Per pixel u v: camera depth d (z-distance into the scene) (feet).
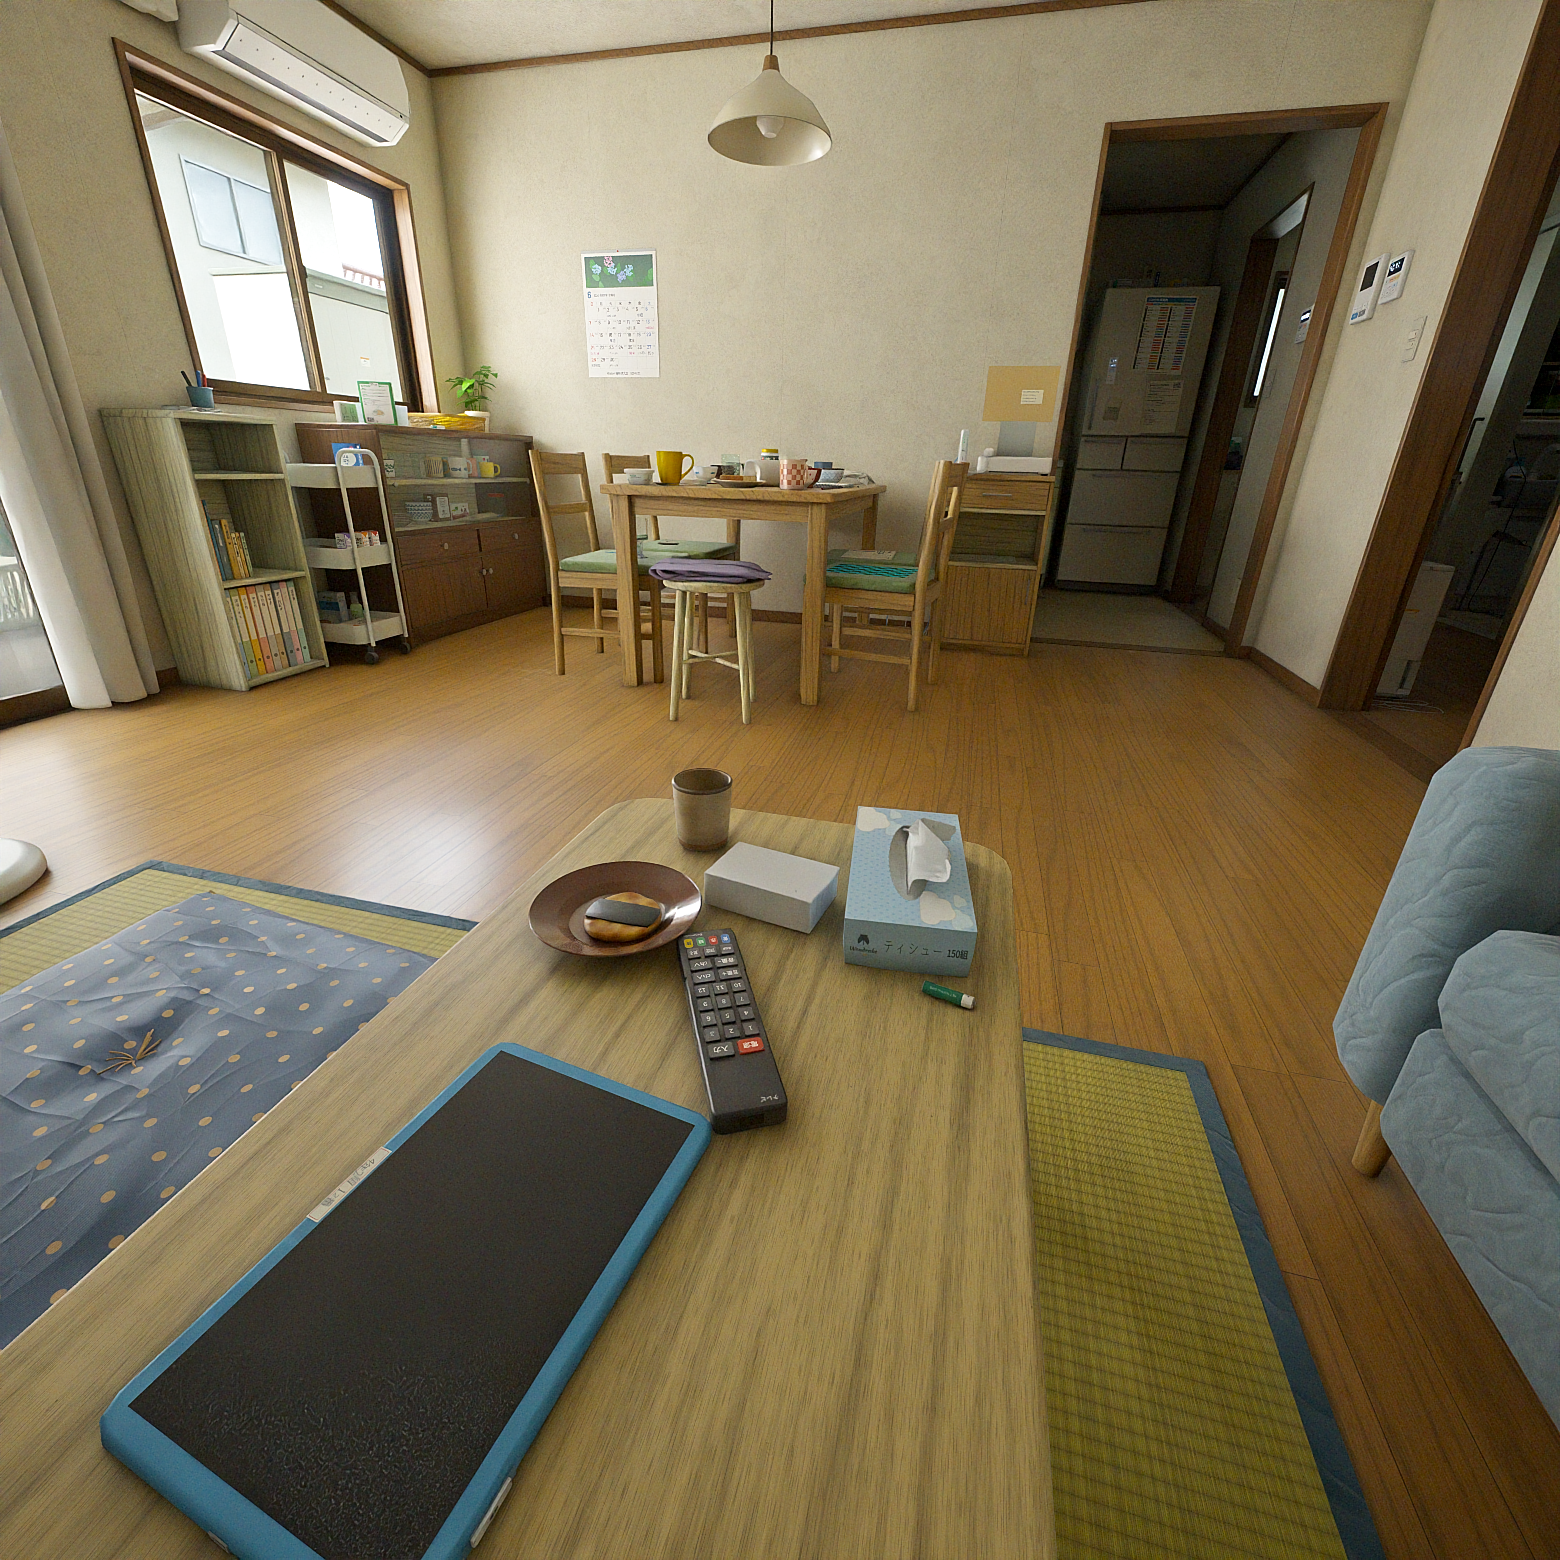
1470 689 9.753
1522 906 2.236
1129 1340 2.299
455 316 12.085
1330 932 4.427
